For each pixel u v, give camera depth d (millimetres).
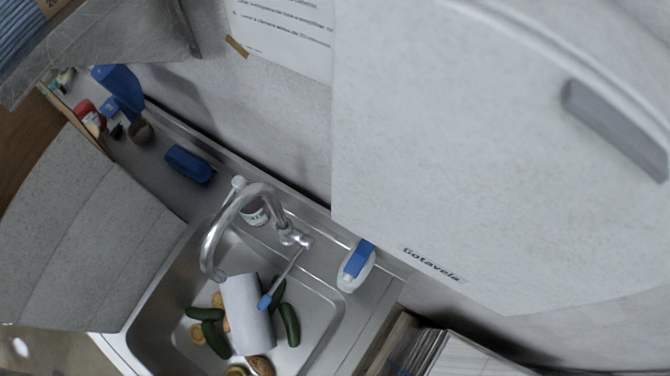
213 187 836
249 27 354
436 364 712
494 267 250
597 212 127
